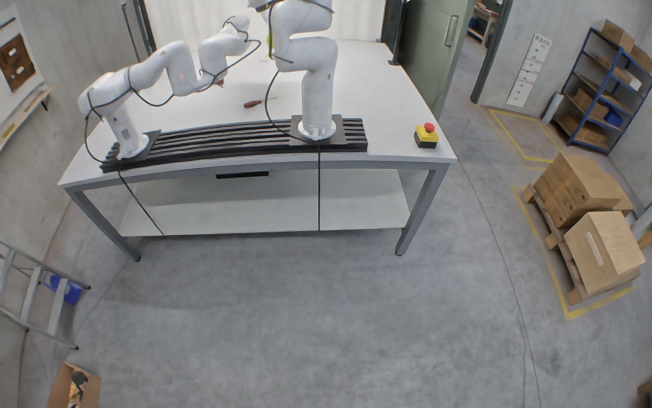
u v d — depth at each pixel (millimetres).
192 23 1323
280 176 1503
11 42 552
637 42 1268
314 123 789
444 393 1092
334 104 1033
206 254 1471
